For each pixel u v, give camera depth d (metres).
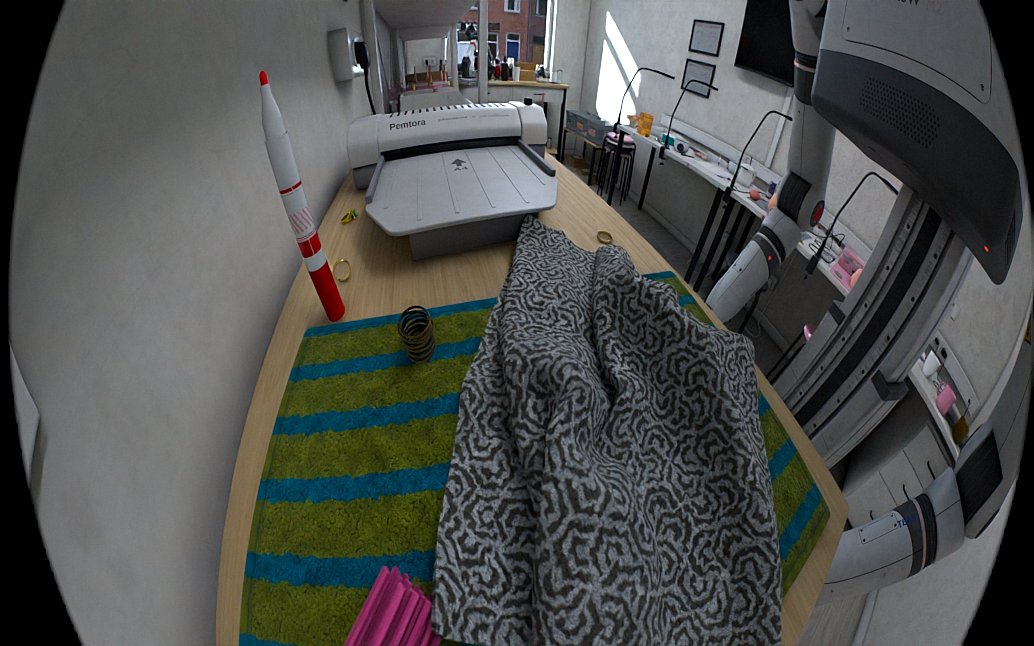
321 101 0.319
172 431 0.064
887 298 0.165
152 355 0.058
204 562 0.059
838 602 0.412
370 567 0.089
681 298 0.228
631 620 0.070
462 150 0.379
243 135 0.145
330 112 0.359
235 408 0.122
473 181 0.292
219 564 0.069
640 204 2.662
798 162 0.308
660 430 0.137
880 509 0.434
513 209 0.248
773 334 1.504
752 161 1.450
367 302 0.205
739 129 1.512
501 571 0.092
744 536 0.082
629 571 0.080
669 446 0.130
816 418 0.281
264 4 0.141
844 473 0.793
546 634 0.068
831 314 0.265
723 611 0.073
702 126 1.826
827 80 0.148
